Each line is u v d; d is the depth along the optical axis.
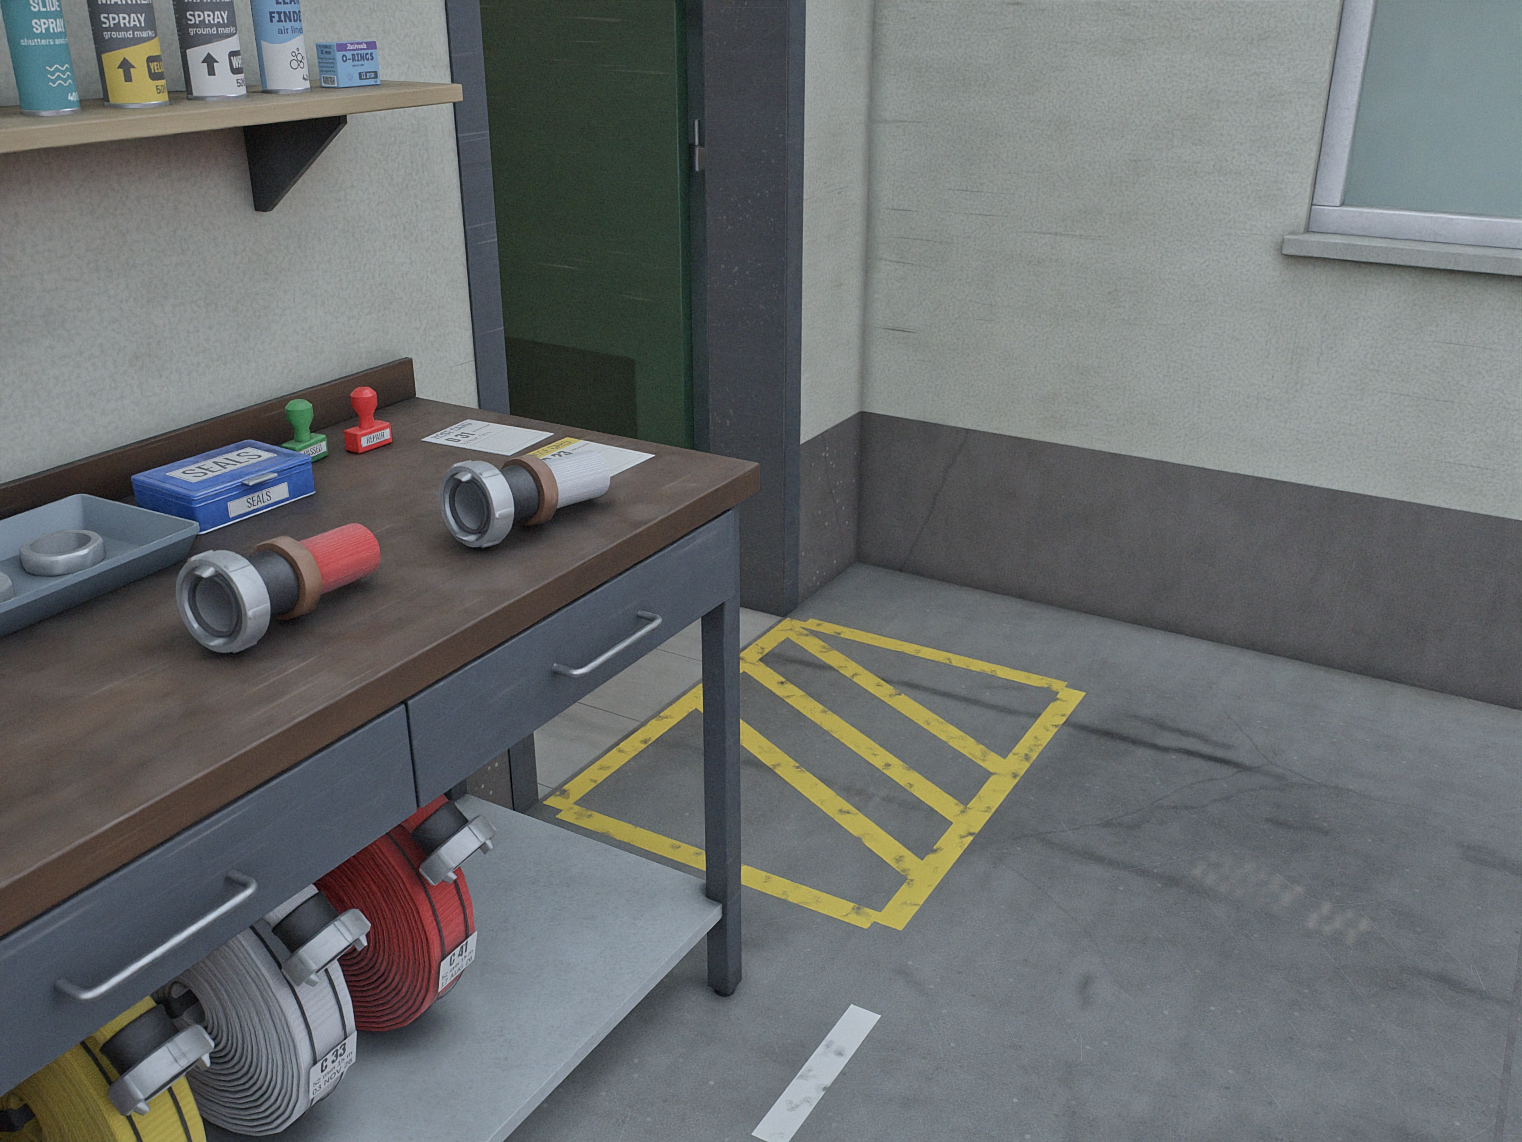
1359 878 2.412
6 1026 1.012
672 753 2.799
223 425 1.805
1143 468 3.201
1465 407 2.809
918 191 3.250
